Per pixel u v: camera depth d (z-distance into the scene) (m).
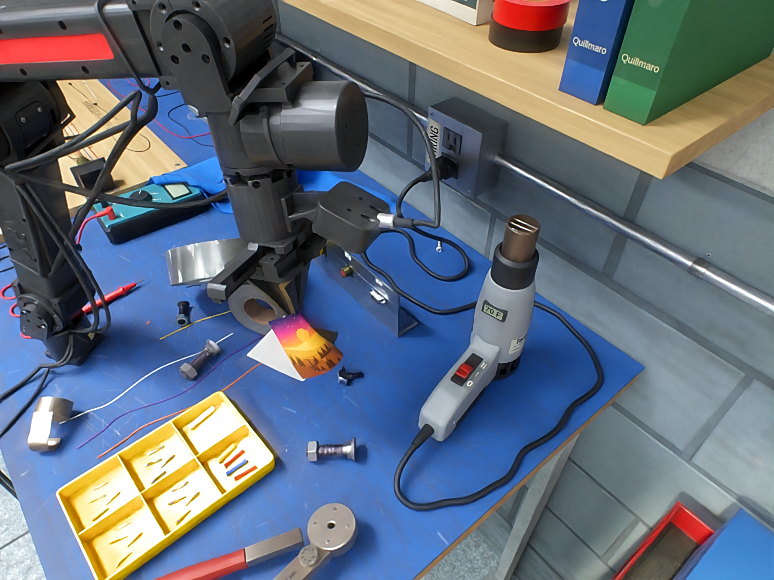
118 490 0.607
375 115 0.972
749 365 0.626
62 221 0.583
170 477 0.604
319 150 0.371
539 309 0.807
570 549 1.127
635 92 0.374
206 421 0.669
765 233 0.546
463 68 0.460
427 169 0.834
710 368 0.667
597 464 0.926
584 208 0.678
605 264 0.721
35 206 0.497
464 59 0.463
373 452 0.642
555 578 1.237
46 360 0.739
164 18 0.340
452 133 0.751
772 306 0.553
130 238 0.918
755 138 0.514
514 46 0.471
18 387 0.704
